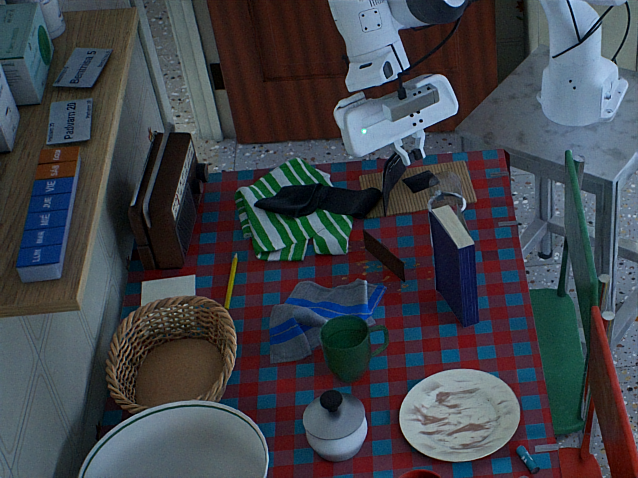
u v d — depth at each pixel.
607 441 2.026
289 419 1.960
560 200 3.542
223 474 1.852
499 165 2.431
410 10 1.929
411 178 2.396
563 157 2.625
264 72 3.602
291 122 3.717
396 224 2.305
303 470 1.885
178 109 3.905
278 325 2.083
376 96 3.679
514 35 3.776
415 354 2.058
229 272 2.216
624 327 2.976
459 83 3.672
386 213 2.319
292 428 1.946
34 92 1.572
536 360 2.043
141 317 2.052
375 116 1.970
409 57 3.610
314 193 2.324
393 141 1.990
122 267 2.230
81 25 1.724
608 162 2.609
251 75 3.597
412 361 2.047
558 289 2.582
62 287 1.335
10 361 1.610
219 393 1.956
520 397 1.984
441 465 1.886
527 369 2.028
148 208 2.137
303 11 3.477
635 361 3.073
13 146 1.522
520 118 2.732
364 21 1.912
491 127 2.709
